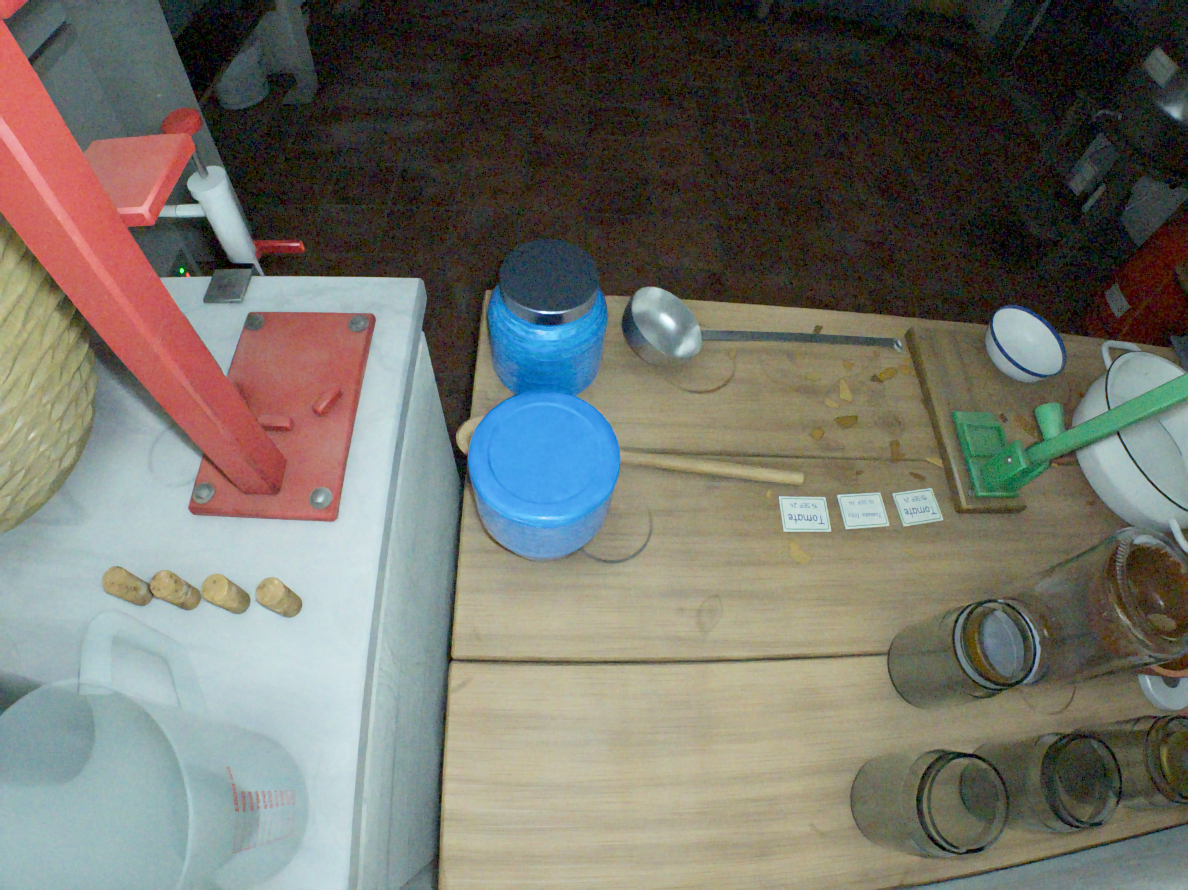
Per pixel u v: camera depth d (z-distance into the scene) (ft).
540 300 1.651
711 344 2.145
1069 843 1.456
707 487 1.885
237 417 1.251
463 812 1.406
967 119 7.948
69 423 1.366
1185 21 4.301
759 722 1.574
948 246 6.502
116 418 1.582
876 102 7.799
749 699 1.601
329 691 1.329
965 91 8.369
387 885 1.472
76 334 1.314
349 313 1.776
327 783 1.236
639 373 2.058
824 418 2.047
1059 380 2.255
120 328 0.894
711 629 1.682
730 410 2.024
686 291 5.742
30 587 1.333
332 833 1.189
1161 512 1.812
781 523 1.852
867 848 1.437
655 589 1.721
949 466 1.960
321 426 1.595
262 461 1.383
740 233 6.197
